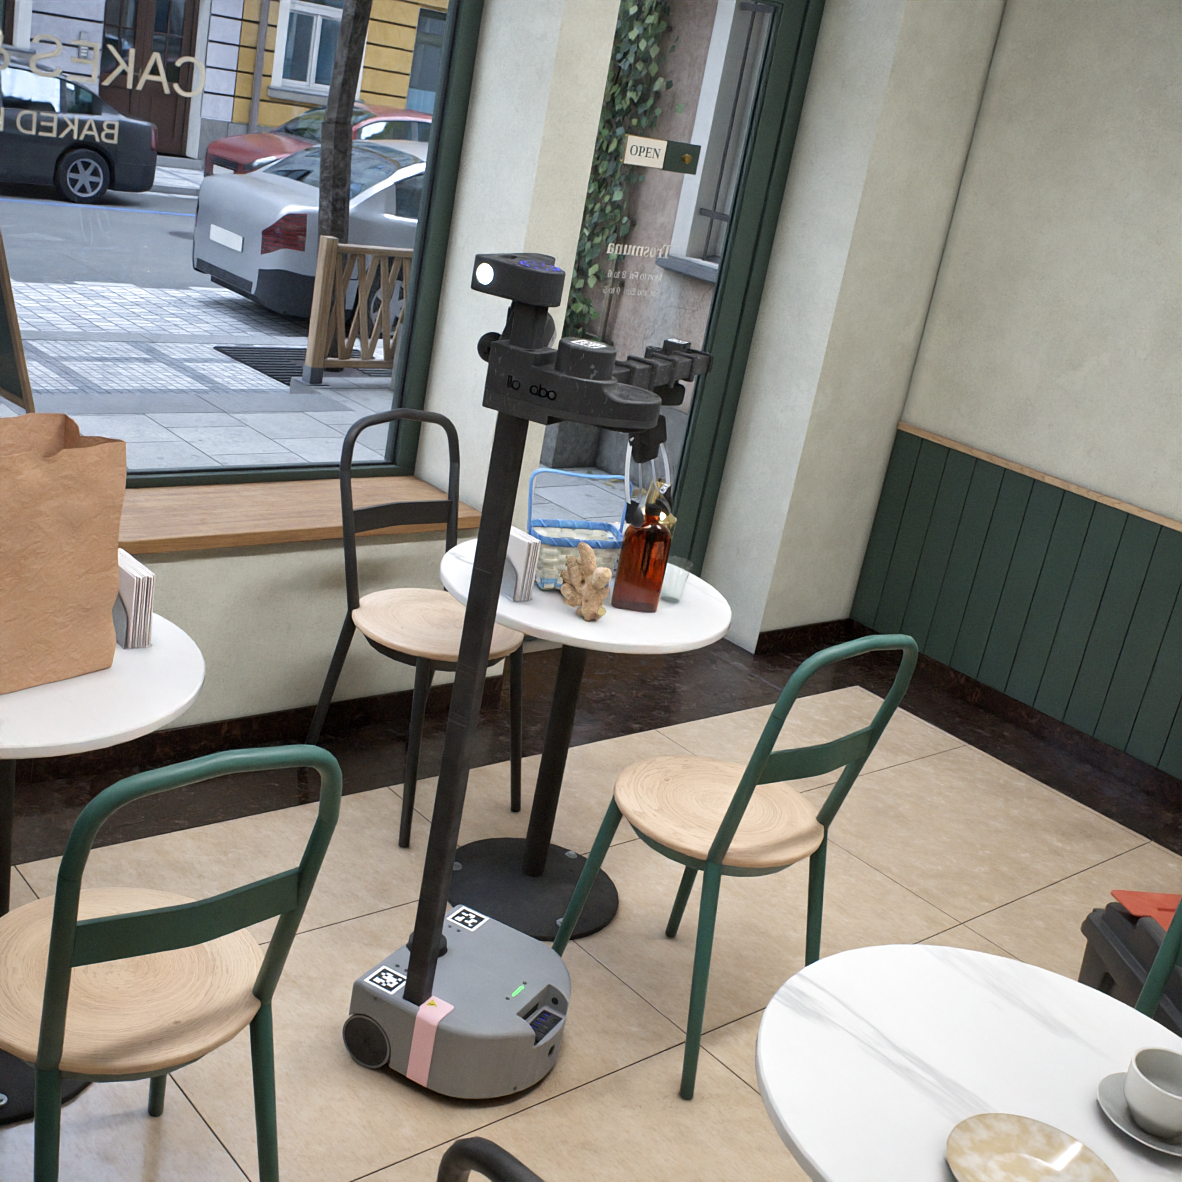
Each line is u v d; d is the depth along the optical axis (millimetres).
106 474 2016
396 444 3910
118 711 2019
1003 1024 1672
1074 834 3883
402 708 3810
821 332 4428
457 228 3716
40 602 2002
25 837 2966
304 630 3518
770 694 4451
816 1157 1397
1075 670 4391
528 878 3087
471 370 3724
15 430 2055
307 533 3379
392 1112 2390
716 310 4499
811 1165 1392
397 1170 2266
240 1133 2280
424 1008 2411
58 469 1948
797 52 4313
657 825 2541
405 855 3173
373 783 3459
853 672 4765
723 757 3954
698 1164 2402
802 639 4893
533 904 3022
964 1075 1565
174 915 1674
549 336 2207
